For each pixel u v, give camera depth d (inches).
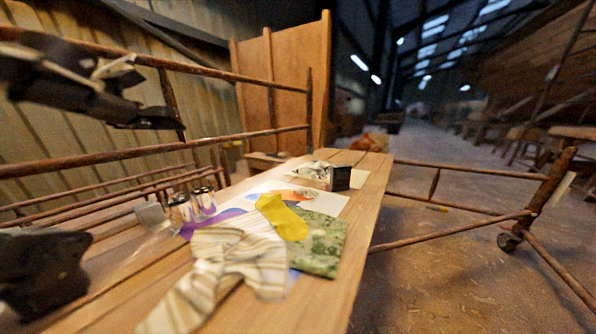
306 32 60.17
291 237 14.13
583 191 55.24
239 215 17.48
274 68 70.96
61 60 8.80
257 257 12.05
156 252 13.04
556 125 82.14
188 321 8.70
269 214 17.46
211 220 16.76
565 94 176.75
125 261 12.26
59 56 8.75
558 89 175.17
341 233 14.77
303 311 9.16
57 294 9.12
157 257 12.59
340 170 21.53
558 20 132.73
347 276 11.10
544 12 109.71
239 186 24.54
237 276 11.03
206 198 16.64
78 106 9.66
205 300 9.09
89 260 12.35
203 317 8.81
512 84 220.24
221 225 15.96
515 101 277.68
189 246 13.61
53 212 29.47
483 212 36.09
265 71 73.49
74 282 9.72
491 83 261.97
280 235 14.35
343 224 16.02
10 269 7.88
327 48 57.51
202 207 16.77
